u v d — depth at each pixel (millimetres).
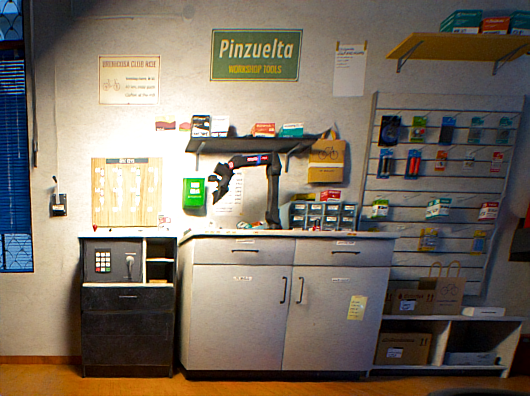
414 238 2166
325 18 1899
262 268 1821
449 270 1994
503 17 1732
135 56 1986
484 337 2197
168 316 1975
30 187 2276
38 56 2002
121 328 2001
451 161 2040
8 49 2015
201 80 2008
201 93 2026
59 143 2126
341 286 1829
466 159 2024
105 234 1872
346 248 1777
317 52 1945
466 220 2124
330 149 2038
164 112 2060
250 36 1935
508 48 1804
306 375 2044
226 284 1849
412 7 1866
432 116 1981
